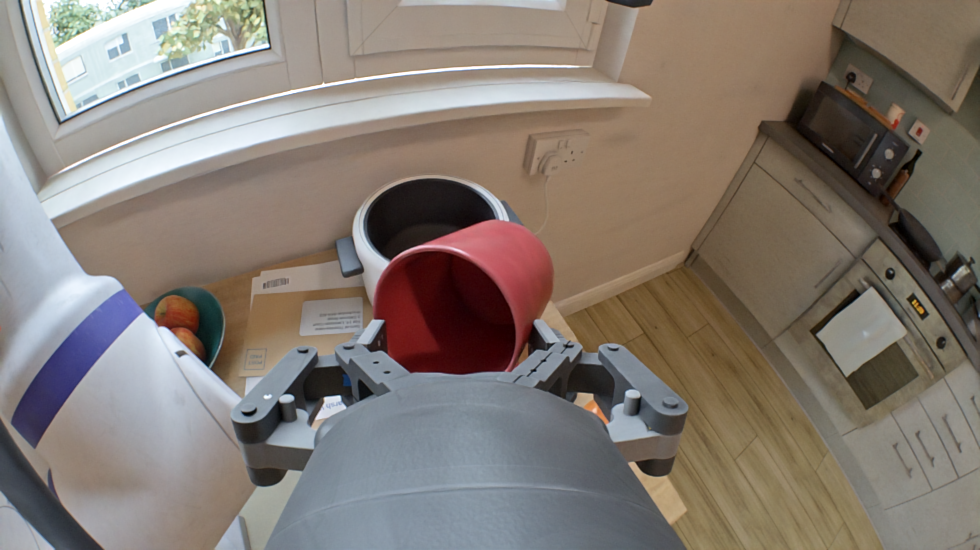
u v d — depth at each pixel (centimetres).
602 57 72.4
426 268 22.7
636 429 9.6
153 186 35.7
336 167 58.0
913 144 83.2
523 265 18.8
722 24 69.2
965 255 66.3
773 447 113.0
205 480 17.2
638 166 98.2
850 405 94.0
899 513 63.0
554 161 73.1
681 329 152.6
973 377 43.7
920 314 65.6
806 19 79.1
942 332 56.8
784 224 119.3
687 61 74.6
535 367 11.5
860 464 88.4
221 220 53.0
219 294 55.6
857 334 87.5
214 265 58.2
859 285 89.2
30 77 21.1
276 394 9.5
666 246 154.3
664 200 121.0
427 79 58.5
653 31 64.1
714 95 89.2
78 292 14.0
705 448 114.2
